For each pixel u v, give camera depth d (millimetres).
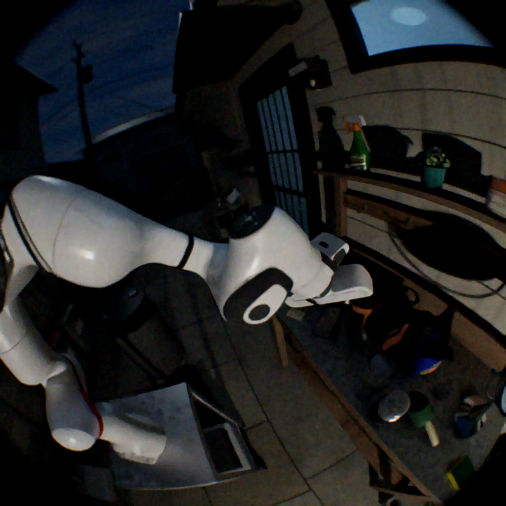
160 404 482
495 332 275
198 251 324
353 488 413
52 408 128
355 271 328
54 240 117
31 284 1225
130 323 1075
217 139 2652
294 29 550
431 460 139
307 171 1151
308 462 668
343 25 351
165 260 297
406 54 253
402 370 439
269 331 1676
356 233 950
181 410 466
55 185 121
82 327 1641
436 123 341
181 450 340
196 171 10921
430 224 486
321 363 564
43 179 113
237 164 2268
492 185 187
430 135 386
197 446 356
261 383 1251
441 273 526
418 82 306
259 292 246
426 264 591
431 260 563
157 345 1245
